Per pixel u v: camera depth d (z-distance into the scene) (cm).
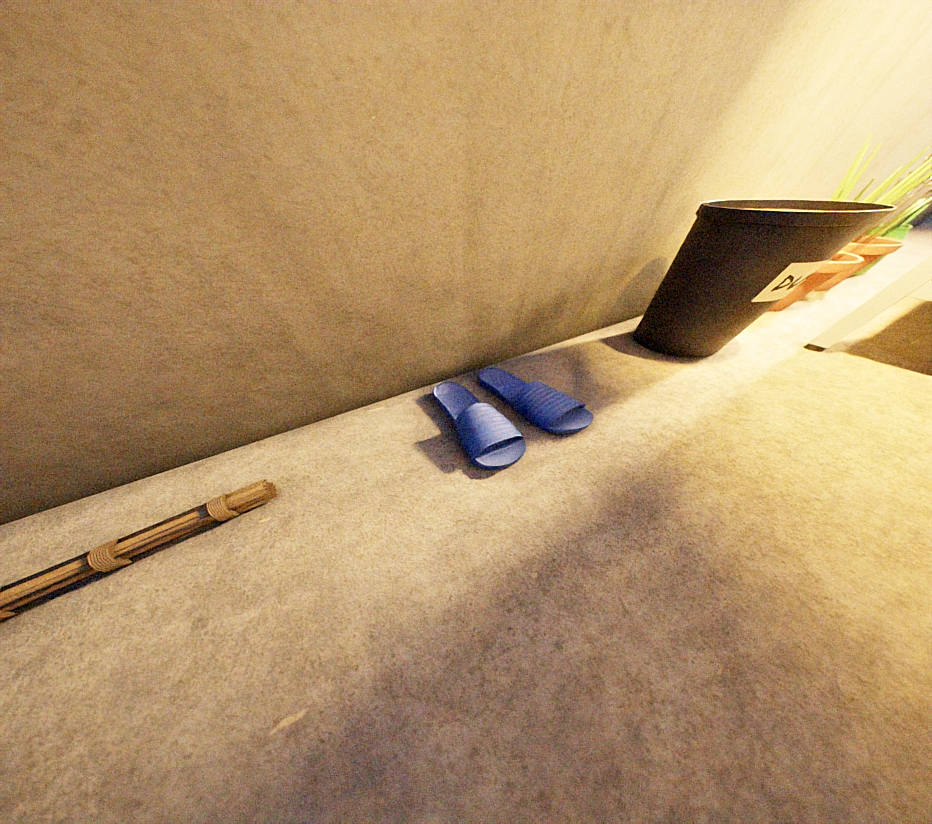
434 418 53.1
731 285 51.5
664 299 62.3
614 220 51.0
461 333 54.0
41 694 25.5
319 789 21.3
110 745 23.1
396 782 21.4
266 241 29.1
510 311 56.0
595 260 56.9
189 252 26.9
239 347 35.9
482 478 42.5
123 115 19.9
